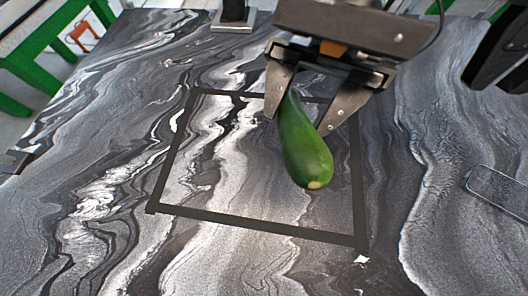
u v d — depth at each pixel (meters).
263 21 0.566
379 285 0.271
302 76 0.459
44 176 0.382
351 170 0.348
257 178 0.353
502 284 0.263
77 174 0.380
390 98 0.414
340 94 0.204
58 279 0.300
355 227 0.306
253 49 0.513
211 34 0.554
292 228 0.311
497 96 0.399
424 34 0.130
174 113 0.433
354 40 0.146
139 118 0.433
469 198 0.315
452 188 0.323
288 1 0.148
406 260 0.282
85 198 0.356
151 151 0.392
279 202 0.331
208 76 0.478
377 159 0.354
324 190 0.335
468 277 0.269
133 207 0.343
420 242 0.291
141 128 0.420
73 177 0.377
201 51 0.523
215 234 0.315
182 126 0.415
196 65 0.499
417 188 0.327
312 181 0.168
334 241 0.299
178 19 0.599
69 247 0.320
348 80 0.195
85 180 0.373
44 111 0.461
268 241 0.305
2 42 0.757
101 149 0.402
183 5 1.960
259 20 0.570
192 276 0.290
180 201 0.343
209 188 0.350
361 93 0.199
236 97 0.442
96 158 0.393
